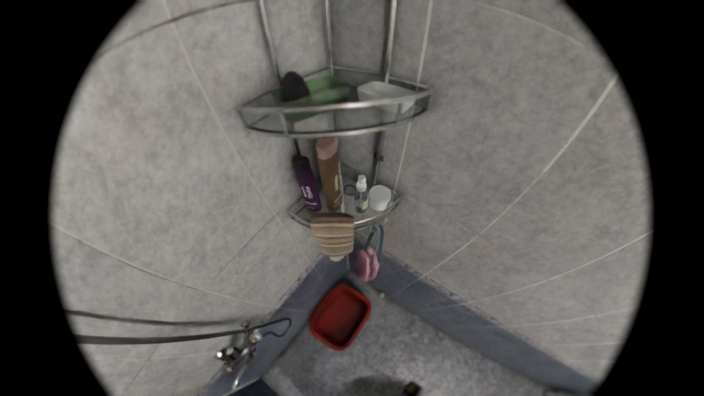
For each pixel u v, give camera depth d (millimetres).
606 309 191
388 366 1153
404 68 236
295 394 1021
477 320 733
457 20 140
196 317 321
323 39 251
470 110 223
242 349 470
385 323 1345
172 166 177
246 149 269
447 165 323
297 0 167
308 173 363
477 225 372
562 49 85
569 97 113
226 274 363
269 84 234
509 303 474
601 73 67
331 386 1071
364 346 1248
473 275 511
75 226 81
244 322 519
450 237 465
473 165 285
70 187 68
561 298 297
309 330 1317
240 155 266
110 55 56
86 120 64
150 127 130
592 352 274
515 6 87
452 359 1134
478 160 272
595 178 136
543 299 349
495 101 188
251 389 868
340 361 1184
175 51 107
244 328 488
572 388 526
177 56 112
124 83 82
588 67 75
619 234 130
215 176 244
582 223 183
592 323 240
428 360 1154
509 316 524
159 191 173
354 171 516
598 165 125
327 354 1214
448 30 156
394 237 668
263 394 900
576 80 95
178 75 126
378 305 1428
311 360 1183
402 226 581
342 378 1108
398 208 527
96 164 89
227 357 419
